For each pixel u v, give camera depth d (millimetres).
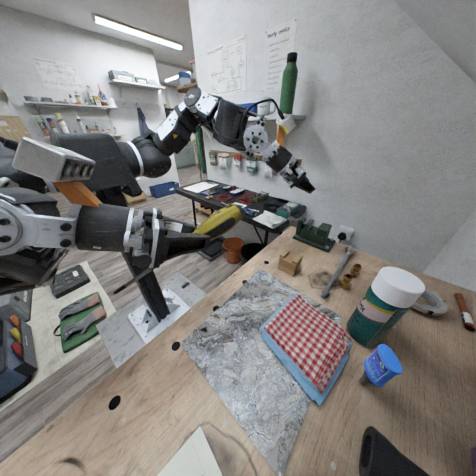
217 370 328
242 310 436
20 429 814
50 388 941
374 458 209
